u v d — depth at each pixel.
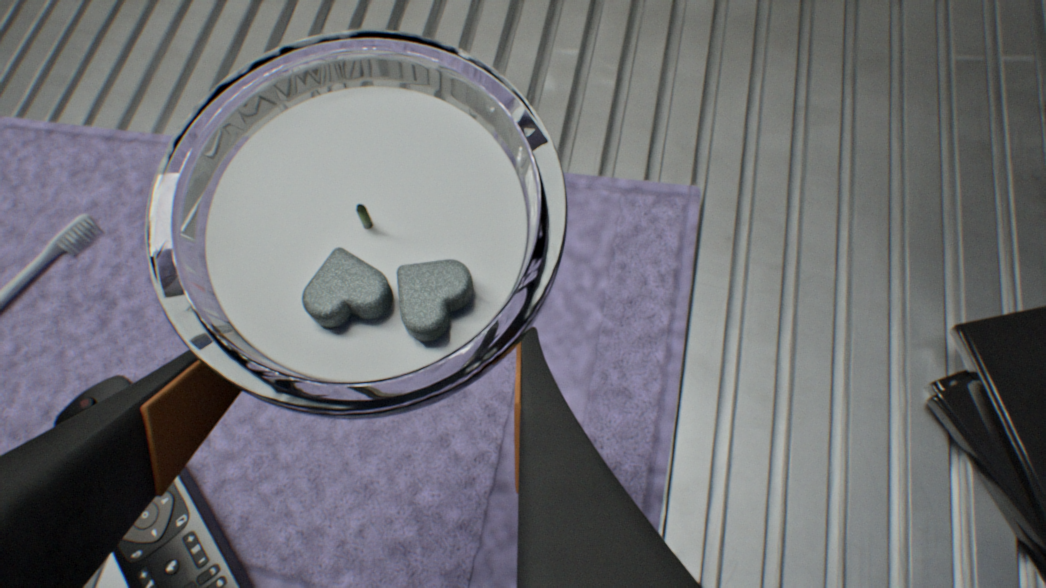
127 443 0.126
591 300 0.454
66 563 0.109
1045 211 0.451
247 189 0.169
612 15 0.555
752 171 0.498
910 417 0.408
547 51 0.562
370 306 0.154
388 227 0.167
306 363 0.157
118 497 0.123
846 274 0.458
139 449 0.129
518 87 0.535
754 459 0.407
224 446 0.439
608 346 0.440
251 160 0.172
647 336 0.440
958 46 0.509
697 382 0.429
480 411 0.432
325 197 0.169
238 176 0.170
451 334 0.160
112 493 0.121
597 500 0.097
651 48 0.537
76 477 0.112
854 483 0.396
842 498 0.399
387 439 0.430
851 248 0.456
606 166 0.513
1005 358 0.389
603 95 0.524
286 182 0.170
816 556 0.383
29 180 0.542
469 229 0.168
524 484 0.103
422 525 0.408
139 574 0.391
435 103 0.178
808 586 0.378
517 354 0.154
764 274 0.453
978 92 0.492
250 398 0.451
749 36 0.533
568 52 0.544
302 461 0.430
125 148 0.546
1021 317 0.397
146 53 0.590
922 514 0.386
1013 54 0.502
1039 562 0.365
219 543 0.397
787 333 0.448
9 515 0.098
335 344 0.158
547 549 0.087
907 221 0.458
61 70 0.592
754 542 0.389
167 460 0.137
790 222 0.479
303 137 0.174
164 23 0.603
